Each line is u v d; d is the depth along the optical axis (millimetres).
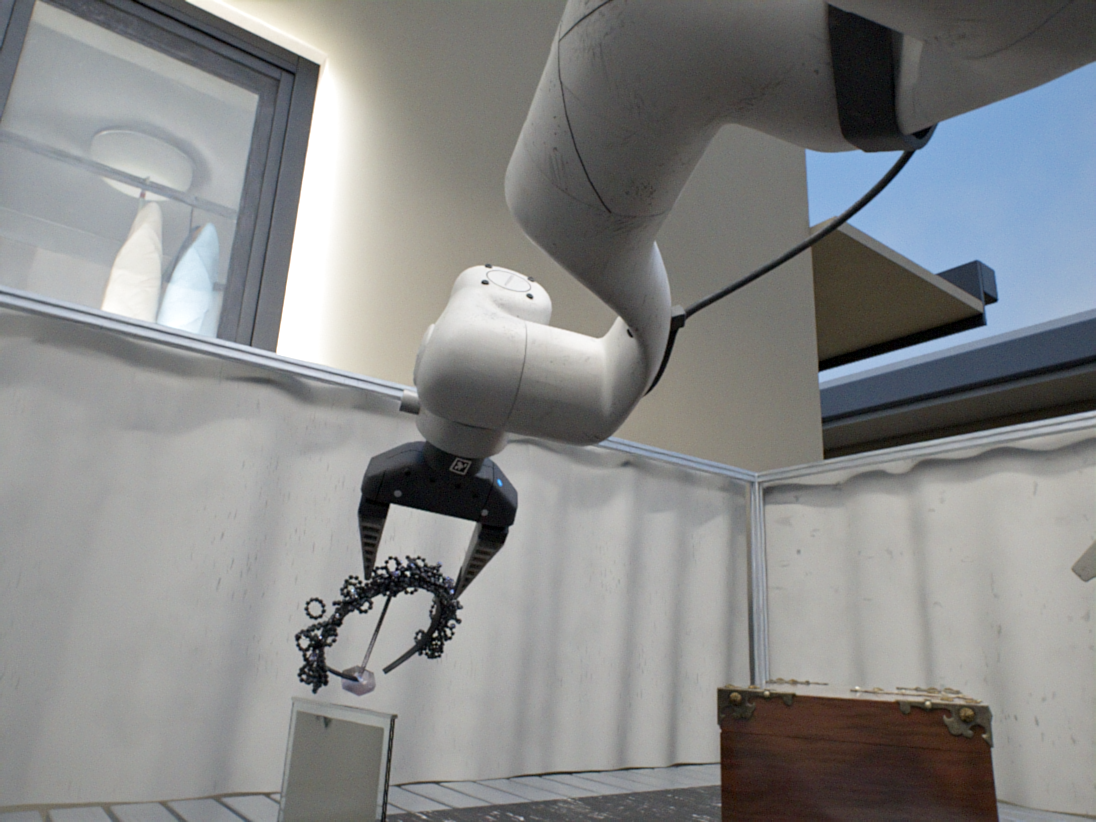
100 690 896
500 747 1158
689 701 1435
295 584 1048
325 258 1276
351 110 1364
